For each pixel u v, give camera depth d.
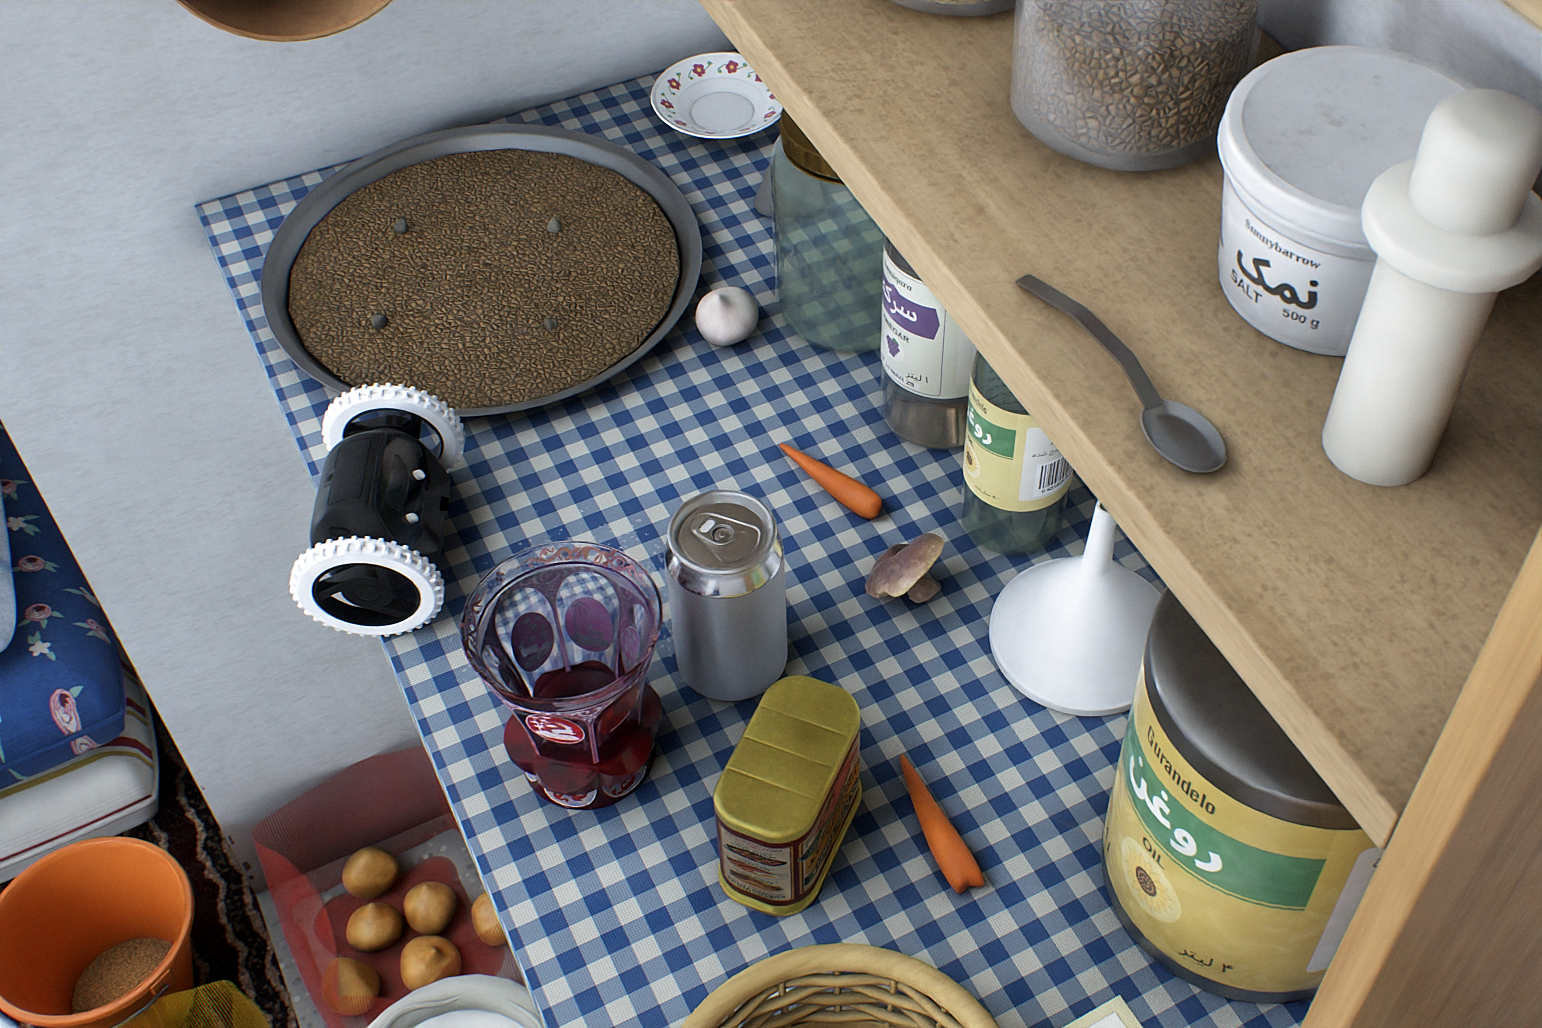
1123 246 0.720
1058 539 1.108
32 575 1.850
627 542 1.100
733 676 0.996
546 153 1.340
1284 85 0.668
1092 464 0.650
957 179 0.746
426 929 1.890
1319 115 0.657
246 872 1.905
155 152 1.260
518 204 1.299
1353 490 0.635
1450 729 0.502
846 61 0.800
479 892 1.948
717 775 0.990
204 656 1.641
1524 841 0.567
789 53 0.803
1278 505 0.630
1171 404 0.654
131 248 1.304
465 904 1.938
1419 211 0.555
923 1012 0.843
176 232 1.313
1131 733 0.855
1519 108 0.537
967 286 0.703
